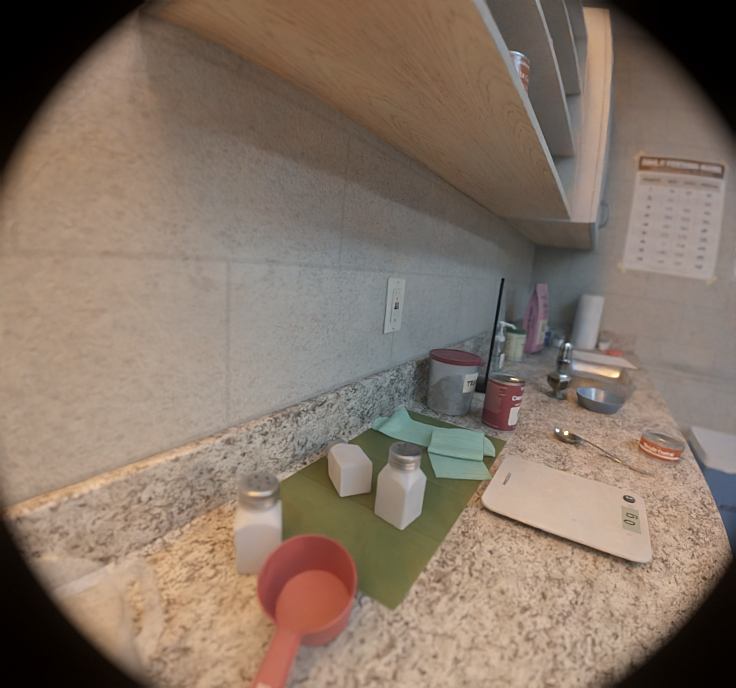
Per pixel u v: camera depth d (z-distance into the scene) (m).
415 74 0.370
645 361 1.831
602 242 1.870
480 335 1.317
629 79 1.652
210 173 0.358
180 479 0.374
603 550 0.394
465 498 0.507
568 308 2.011
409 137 0.573
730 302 1.576
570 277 1.983
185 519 0.386
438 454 0.622
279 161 0.430
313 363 0.562
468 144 0.574
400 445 0.446
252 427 0.452
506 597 0.342
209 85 0.332
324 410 0.575
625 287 1.840
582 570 0.380
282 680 0.216
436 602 0.333
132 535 0.333
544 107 0.787
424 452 0.629
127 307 0.316
